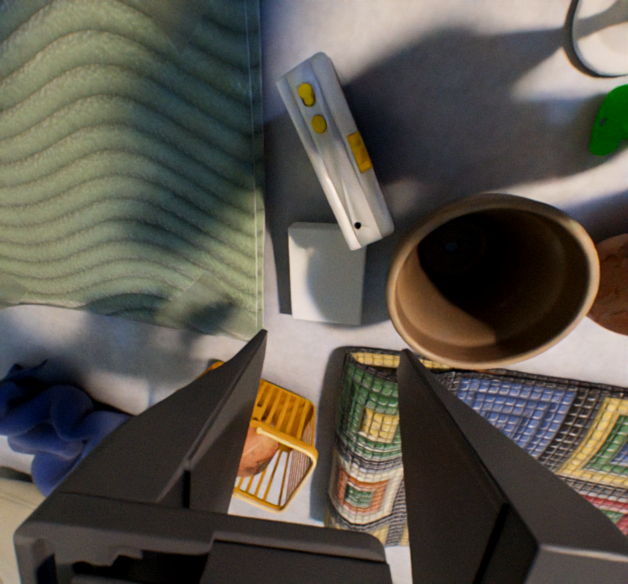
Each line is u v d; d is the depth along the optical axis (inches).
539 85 8.17
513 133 8.75
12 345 19.07
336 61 8.90
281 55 9.14
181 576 2.03
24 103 10.64
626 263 7.79
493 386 11.88
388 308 7.75
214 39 8.52
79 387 19.33
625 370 11.18
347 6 8.30
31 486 25.29
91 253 12.89
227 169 10.07
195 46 8.69
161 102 9.57
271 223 11.73
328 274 11.00
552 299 7.54
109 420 17.53
